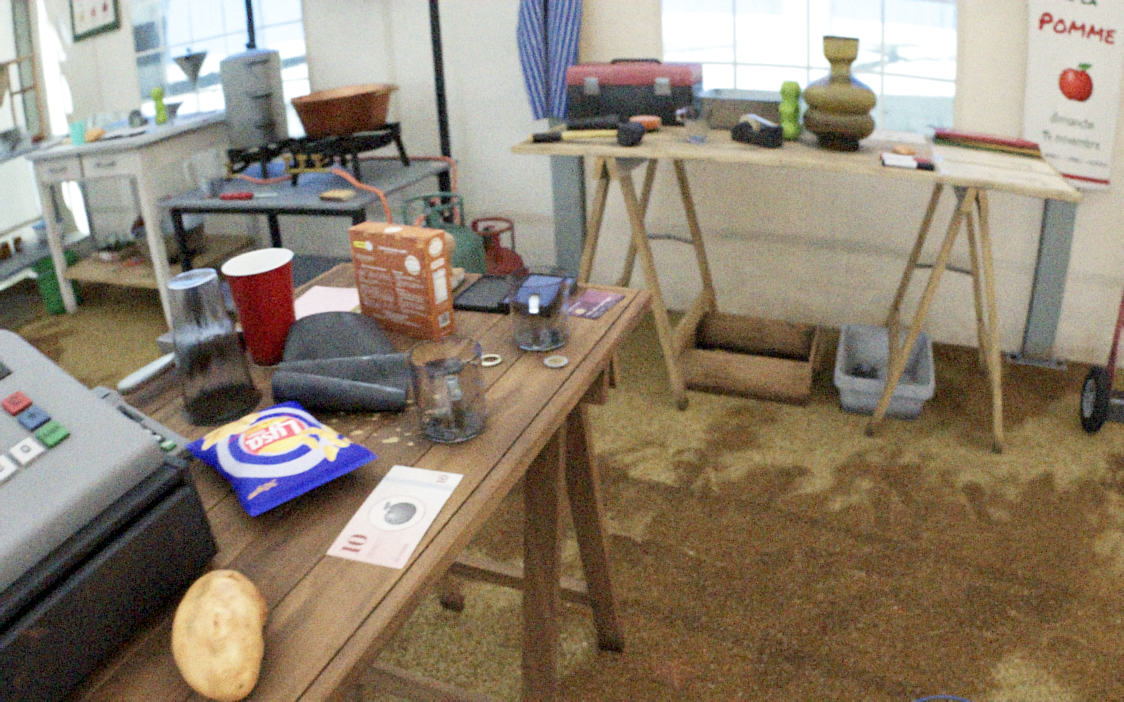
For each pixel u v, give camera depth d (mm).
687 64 2220
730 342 2534
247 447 635
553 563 990
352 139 2486
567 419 1035
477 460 685
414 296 905
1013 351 2437
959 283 2429
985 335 2130
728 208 2655
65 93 3770
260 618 469
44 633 386
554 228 2894
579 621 1506
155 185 3749
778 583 1561
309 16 2954
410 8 2777
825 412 2178
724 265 2753
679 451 2049
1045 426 2001
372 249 914
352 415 768
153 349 2860
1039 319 2303
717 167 2607
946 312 2490
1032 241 2257
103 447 486
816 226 2557
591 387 921
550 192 2894
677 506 1833
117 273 3053
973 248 2155
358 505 629
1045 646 1274
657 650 1420
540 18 2447
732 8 2341
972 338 2487
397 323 941
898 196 2396
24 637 370
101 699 422
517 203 2971
